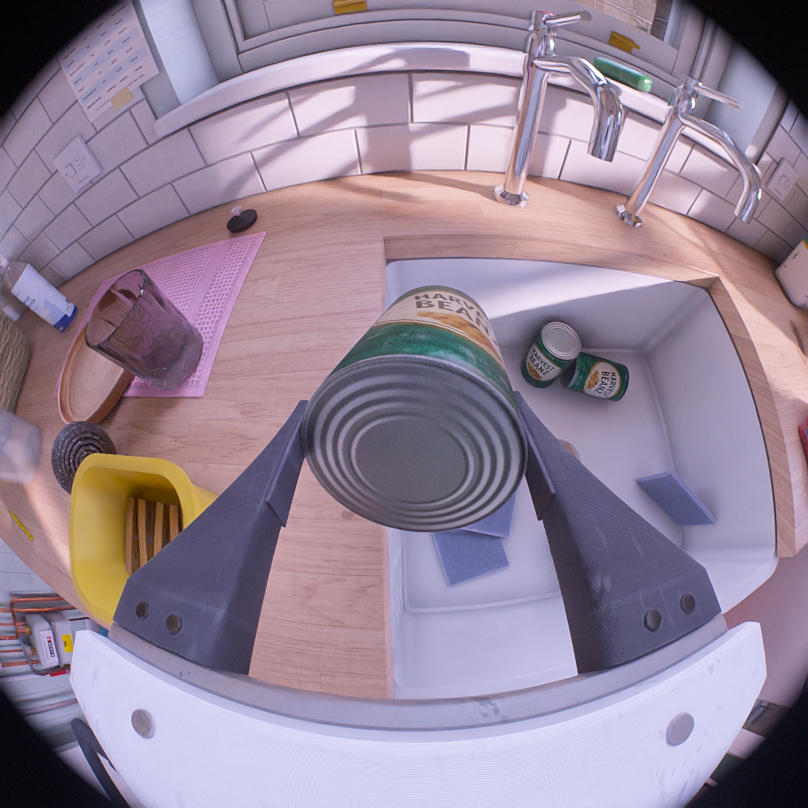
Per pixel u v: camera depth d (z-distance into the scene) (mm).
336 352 248
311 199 342
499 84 218
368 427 84
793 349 229
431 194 330
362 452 90
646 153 255
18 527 184
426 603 395
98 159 195
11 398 252
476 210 314
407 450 86
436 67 193
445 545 420
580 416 487
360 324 257
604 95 97
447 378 72
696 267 284
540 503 72
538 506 73
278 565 189
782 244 260
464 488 91
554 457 74
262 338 259
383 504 101
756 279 287
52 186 177
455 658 232
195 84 193
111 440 218
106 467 148
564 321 451
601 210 321
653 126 208
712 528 310
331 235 307
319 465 96
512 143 250
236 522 62
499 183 340
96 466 149
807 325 250
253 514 65
